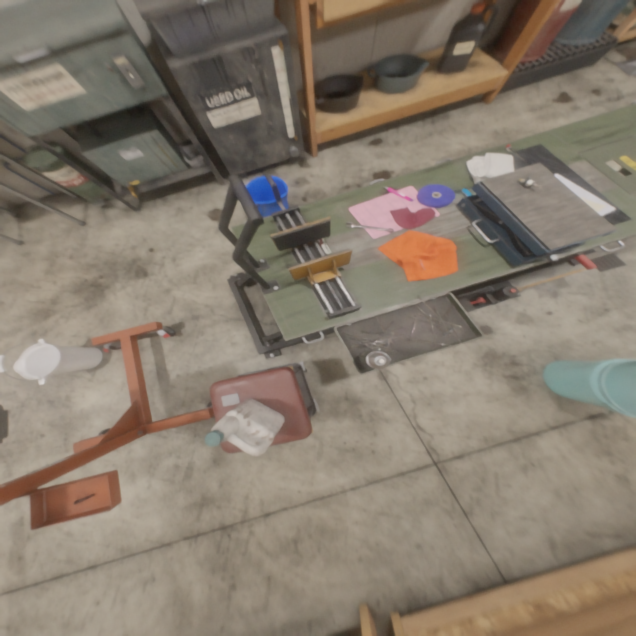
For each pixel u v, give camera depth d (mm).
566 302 1257
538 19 1282
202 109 1198
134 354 1229
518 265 782
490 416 1135
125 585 1074
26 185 1728
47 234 1751
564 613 845
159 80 1049
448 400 1173
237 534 1091
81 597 1077
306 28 1023
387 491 1086
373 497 1084
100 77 979
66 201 1833
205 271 1527
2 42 873
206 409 1104
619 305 1228
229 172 1621
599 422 1087
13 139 1442
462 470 1082
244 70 1093
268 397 874
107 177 1850
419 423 1155
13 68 886
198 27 937
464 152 1611
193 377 1328
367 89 1580
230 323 1404
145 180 1579
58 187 1697
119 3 1073
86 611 1060
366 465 1124
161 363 1371
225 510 1124
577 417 1101
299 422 838
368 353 666
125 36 891
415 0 1366
